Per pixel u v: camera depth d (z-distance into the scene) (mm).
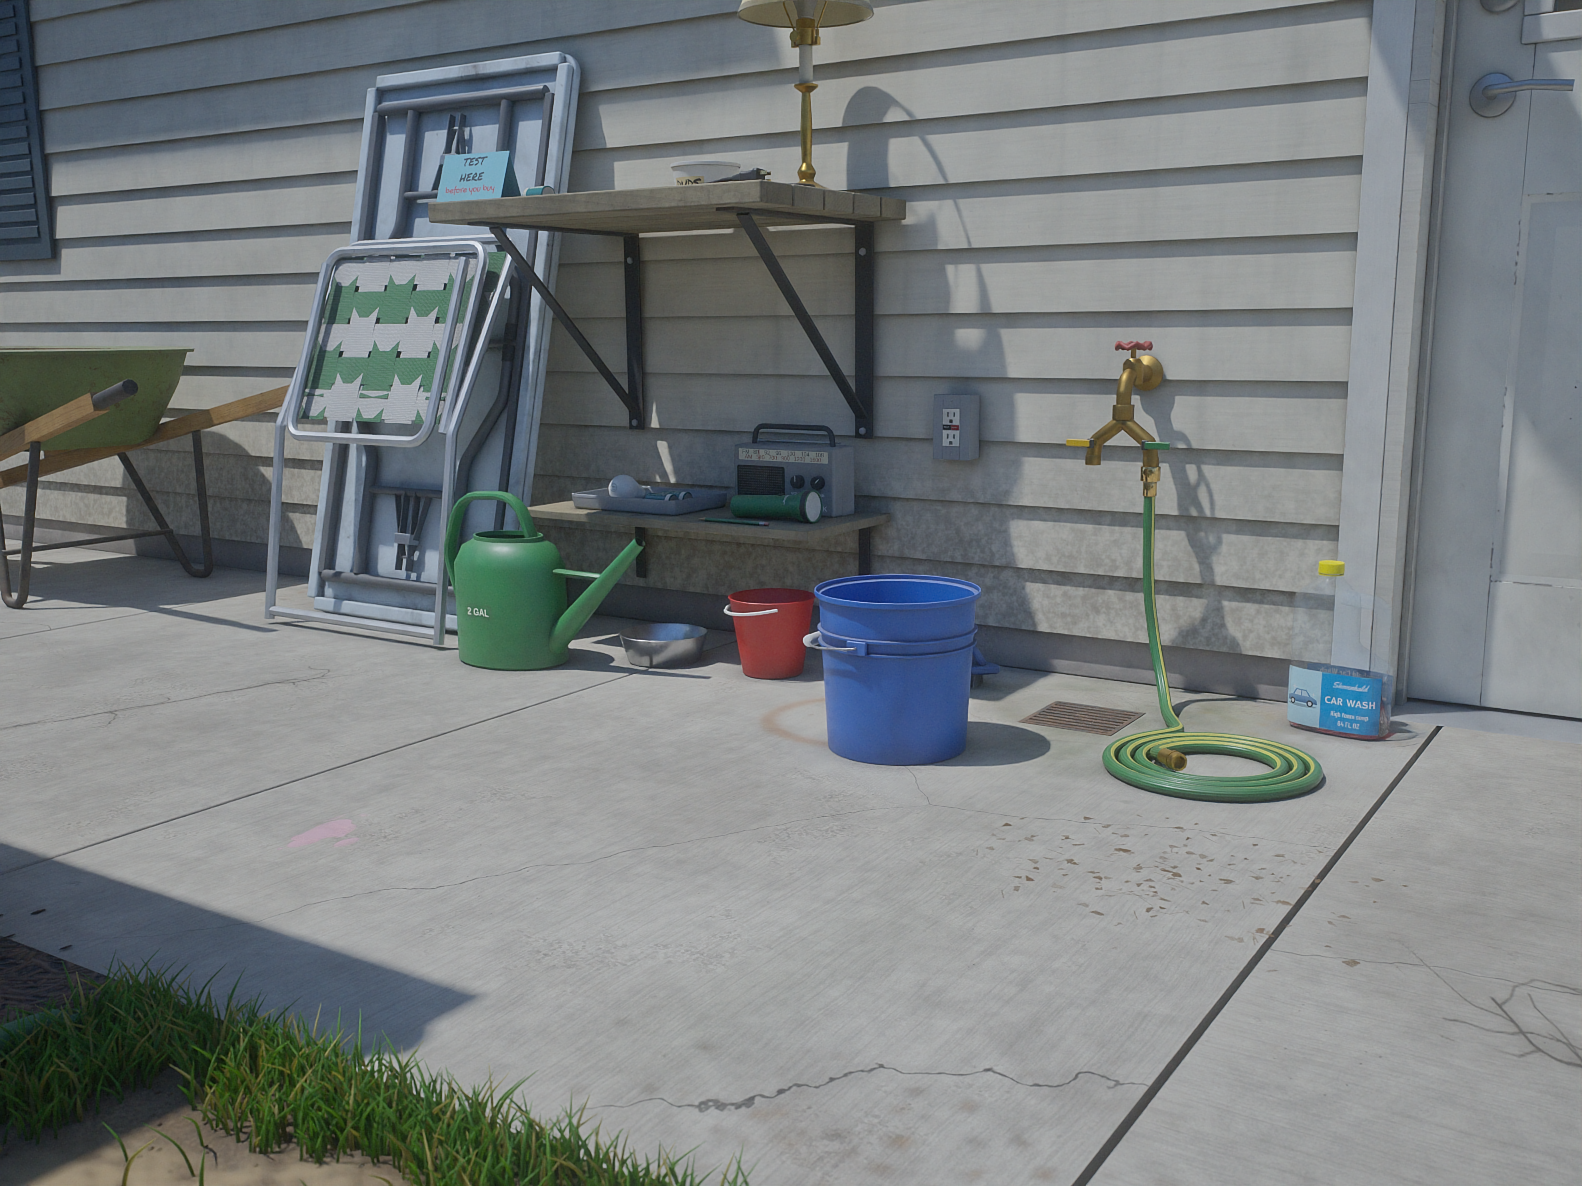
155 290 3944
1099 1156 1147
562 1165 1044
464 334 2941
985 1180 1105
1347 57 2257
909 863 1753
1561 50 2199
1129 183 2475
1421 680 2447
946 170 2643
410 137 3226
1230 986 1430
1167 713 2338
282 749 2250
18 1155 1096
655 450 3111
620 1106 1213
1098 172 2491
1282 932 1552
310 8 3449
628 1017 1369
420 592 3118
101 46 3889
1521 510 2330
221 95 3677
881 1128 1177
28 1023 1240
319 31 3455
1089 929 1559
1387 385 2293
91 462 3862
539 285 2814
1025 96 2541
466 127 3171
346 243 3517
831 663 2165
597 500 2871
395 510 3203
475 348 2948
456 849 1812
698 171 2762
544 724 2378
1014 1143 1155
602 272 3115
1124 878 1701
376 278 3143
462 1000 1406
